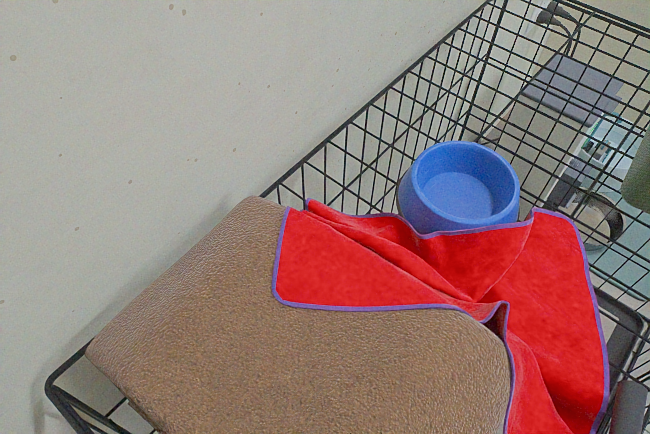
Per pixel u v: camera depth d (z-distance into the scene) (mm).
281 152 595
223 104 464
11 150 323
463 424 380
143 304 454
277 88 517
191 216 523
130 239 466
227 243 474
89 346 439
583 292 501
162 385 390
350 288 440
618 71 1330
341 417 366
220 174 522
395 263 501
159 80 388
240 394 390
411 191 529
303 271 450
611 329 1071
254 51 457
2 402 451
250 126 517
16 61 295
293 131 590
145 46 360
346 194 843
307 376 396
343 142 718
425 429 368
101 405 592
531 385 441
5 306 392
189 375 397
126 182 421
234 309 430
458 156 569
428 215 513
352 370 392
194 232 544
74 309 458
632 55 1281
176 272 473
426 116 947
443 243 518
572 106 1017
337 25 540
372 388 378
